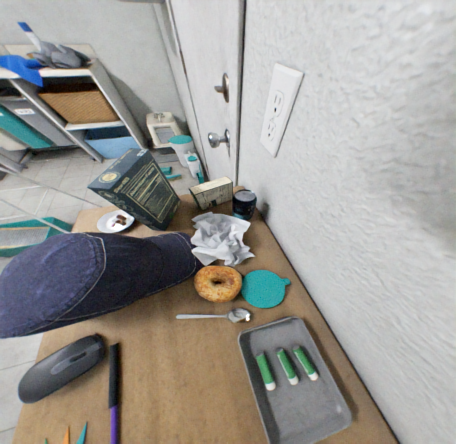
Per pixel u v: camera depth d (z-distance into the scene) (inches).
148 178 10.99
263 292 11.34
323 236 8.06
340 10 4.23
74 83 56.77
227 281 10.97
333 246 7.60
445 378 4.81
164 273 10.52
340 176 5.94
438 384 5.07
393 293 5.49
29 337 34.25
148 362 9.25
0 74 41.44
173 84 66.47
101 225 14.55
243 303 11.21
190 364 9.23
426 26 3.03
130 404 8.25
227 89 13.49
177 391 8.56
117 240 8.87
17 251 42.88
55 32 48.00
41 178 66.18
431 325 4.69
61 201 58.50
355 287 7.12
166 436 7.65
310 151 6.96
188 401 8.35
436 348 4.77
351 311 7.94
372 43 3.85
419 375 5.59
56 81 57.60
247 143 13.56
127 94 65.93
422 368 5.40
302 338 9.96
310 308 11.09
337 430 7.35
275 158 9.98
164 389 8.60
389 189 4.54
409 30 3.24
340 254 7.33
